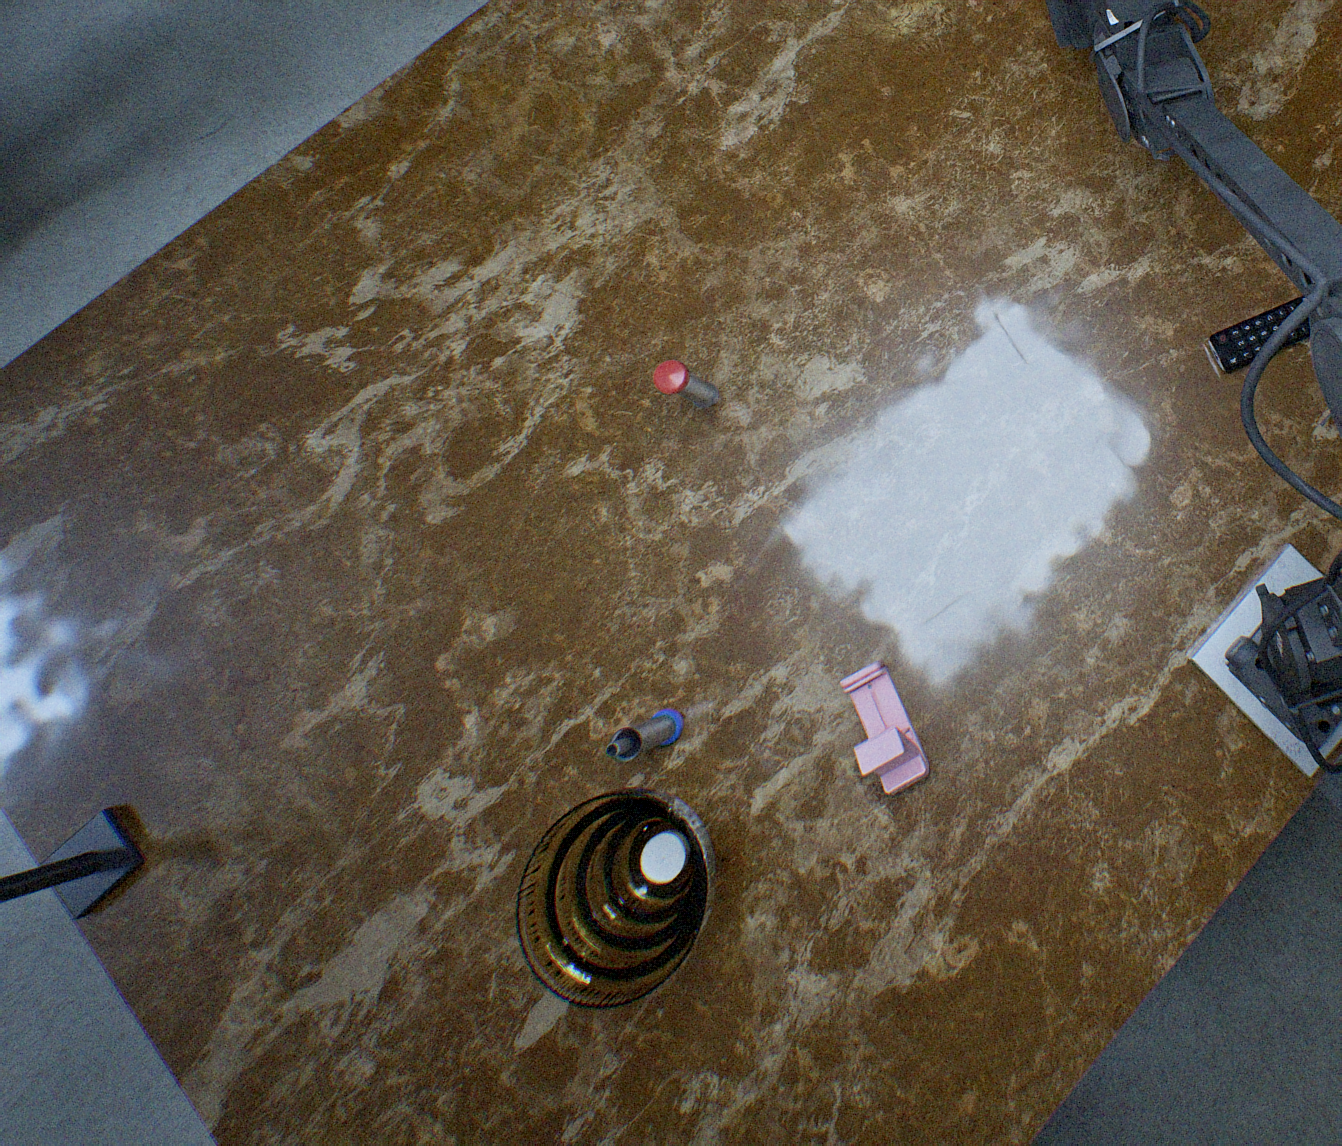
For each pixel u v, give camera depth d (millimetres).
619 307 1071
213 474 1014
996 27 1179
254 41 2028
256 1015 874
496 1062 865
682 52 1166
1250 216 581
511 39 1169
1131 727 949
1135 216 1108
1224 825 925
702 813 924
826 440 1030
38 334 1839
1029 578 990
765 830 921
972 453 1027
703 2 1186
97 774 930
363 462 1019
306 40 2029
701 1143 848
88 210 1914
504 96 1146
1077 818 926
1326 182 1122
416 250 1089
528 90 1149
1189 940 896
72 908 887
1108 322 1070
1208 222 1106
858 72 1159
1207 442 1032
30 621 970
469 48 1165
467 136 1131
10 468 1015
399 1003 877
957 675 962
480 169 1119
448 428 1030
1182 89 805
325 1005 876
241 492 1009
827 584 987
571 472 1018
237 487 1011
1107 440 1032
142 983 880
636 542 997
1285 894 1580
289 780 930
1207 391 1049
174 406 1035
